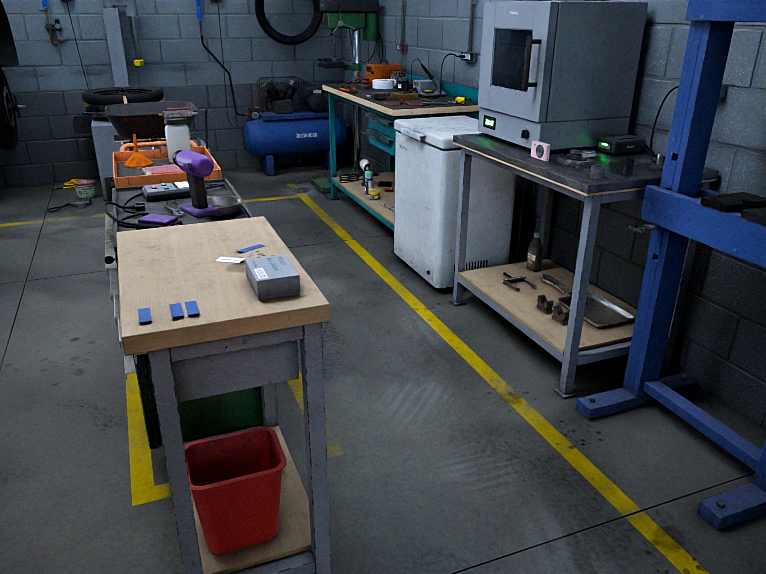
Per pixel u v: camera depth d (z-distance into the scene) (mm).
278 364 1369
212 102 5875
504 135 2820
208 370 1312
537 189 3488
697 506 2000
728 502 1947
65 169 5633
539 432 2345
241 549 1591
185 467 1333
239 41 5762
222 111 5938
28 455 2214
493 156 2715
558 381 2668
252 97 5992
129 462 2182
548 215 3349
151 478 2108
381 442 2288
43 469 2147
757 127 2222
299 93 6038
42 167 5561
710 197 1997
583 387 2626
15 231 4414
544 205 3340
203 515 1499
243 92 5943
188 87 5751
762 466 1983
